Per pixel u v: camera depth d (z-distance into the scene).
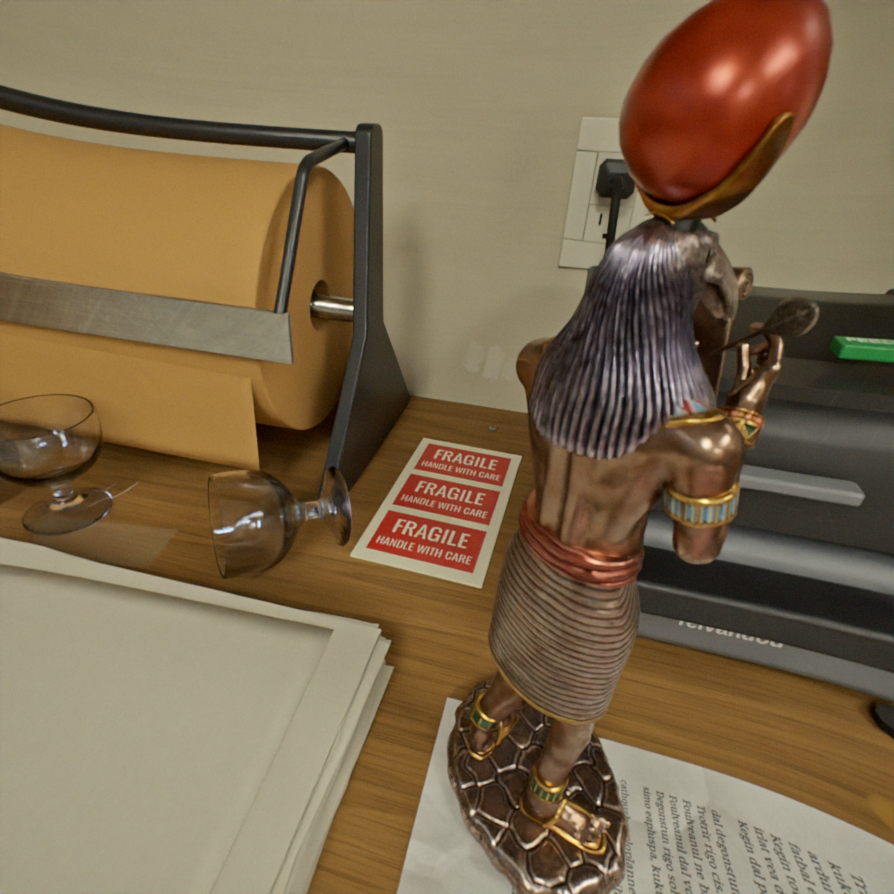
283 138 0.396
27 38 0.549
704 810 0.260
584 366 0.140
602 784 0.255
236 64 0.508
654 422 0.133
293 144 0.397
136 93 0.543
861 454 0.263
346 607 0.349
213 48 0.507
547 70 0.452
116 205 0.378
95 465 0.469
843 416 0.265
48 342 0.410
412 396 0.602
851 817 0.268
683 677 0.317
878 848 0.261
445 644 0.329
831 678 0.307
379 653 0.289
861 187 0.443
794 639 0.265
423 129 0.494
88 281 0.379
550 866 0.228
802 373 0.282
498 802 0.246
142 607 0.302
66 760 0.236
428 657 0.321
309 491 0.449
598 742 0.271
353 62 0.483
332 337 0.481
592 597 0.170
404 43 0.468
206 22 0.500
